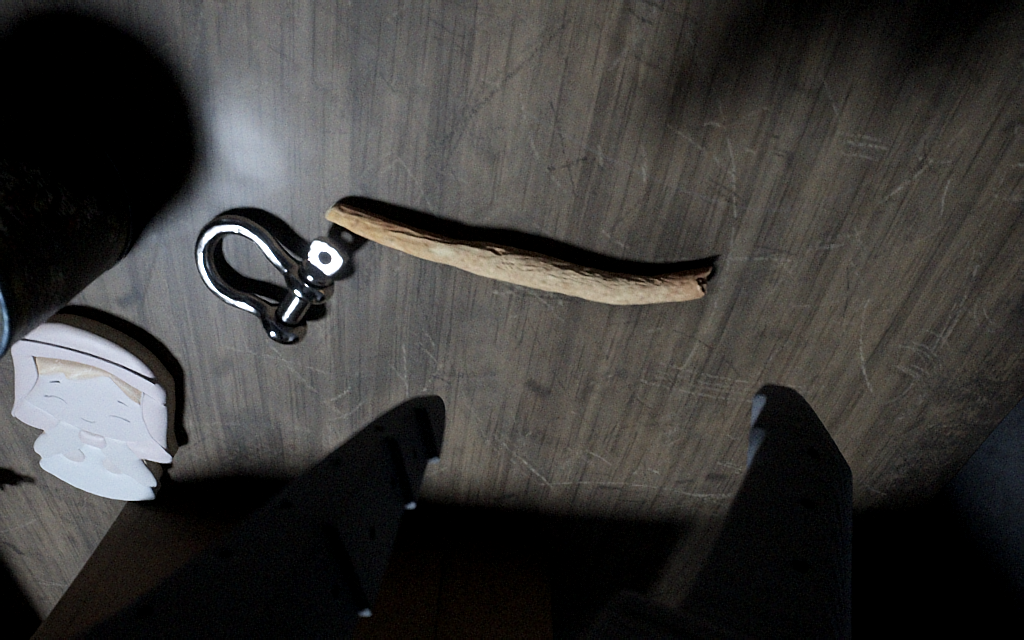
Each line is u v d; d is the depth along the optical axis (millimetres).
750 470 67
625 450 232
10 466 241
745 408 220
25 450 235
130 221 170
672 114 159
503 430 225
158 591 57
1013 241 181
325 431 226
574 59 151
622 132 162
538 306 194
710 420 224
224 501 251
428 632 216
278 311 183
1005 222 177
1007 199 172
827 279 189
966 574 247
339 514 68
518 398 216
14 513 260
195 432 227
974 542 246
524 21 146
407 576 236
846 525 57
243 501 251
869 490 251
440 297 192
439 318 196
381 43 149
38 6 141
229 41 147
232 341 202
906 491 252
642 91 156
